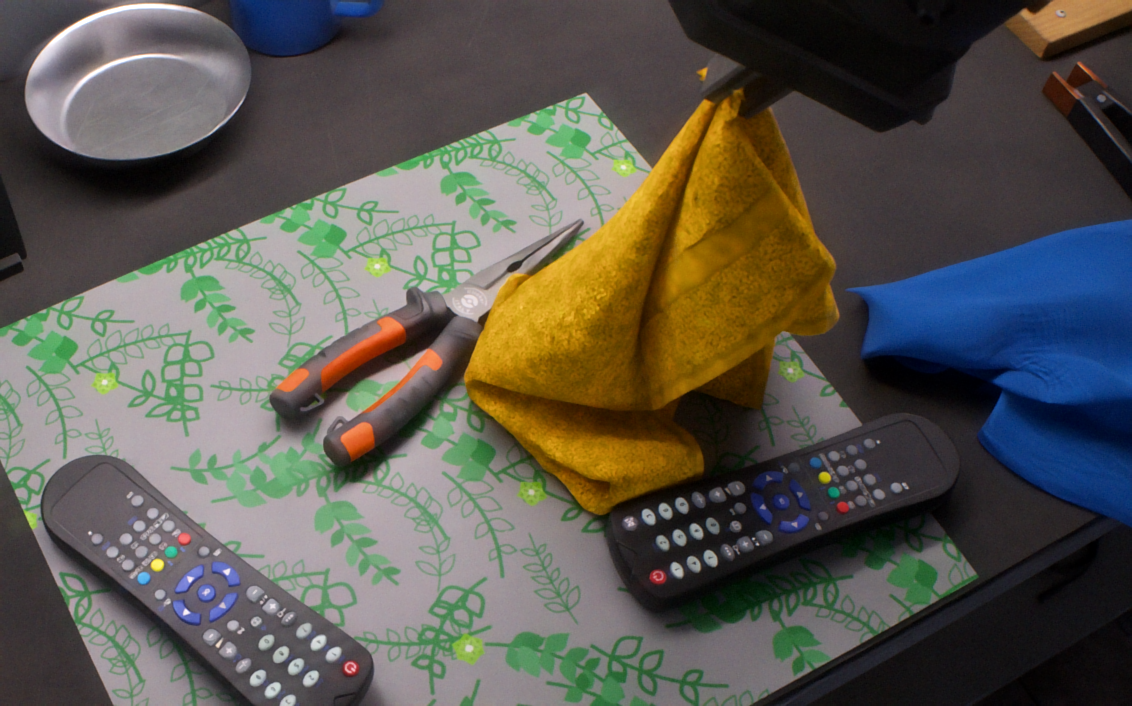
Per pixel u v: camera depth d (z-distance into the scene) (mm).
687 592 703
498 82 903
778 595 723
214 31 893
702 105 586
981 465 752
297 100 905
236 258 844
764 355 781
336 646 701
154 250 853
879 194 844
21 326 831
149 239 857
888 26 428
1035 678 1627
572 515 751
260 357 810
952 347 747
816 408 773
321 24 906
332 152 881
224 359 810
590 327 679
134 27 909
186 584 720
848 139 866
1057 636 1481
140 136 886
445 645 722
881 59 475
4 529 770
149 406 799
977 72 891
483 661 717
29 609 747
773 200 587
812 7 462
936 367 774
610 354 692
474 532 750
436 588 737
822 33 474
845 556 730
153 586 723
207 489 772
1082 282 793
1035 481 742
